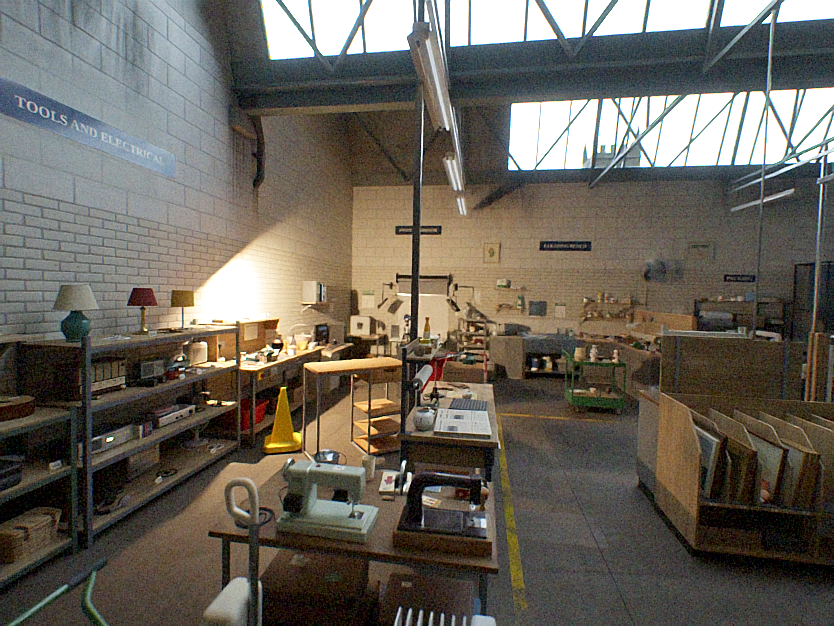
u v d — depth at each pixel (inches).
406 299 360.68
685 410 110.89
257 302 215.30
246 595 55.89
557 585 94.02
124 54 132.37
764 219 313.50
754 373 124.14
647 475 136.49
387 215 361.14
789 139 248.87
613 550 107.57
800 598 91.76
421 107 126.41
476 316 341.59
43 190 109.38
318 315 296.28
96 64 123.11
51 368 112.85
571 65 163.46
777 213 311.90
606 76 167.41
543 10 156.87
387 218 361.28
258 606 57.65
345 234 348.67
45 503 106.95
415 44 108.58
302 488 67.65
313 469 68.08
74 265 118.32
